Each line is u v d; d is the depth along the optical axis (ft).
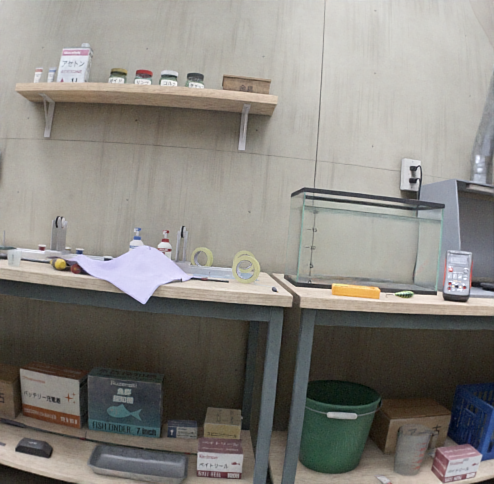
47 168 5.462
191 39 5.596
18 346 5.455
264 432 3.771
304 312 3.783
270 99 5.112
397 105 5.846
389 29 5.826
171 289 3.609
